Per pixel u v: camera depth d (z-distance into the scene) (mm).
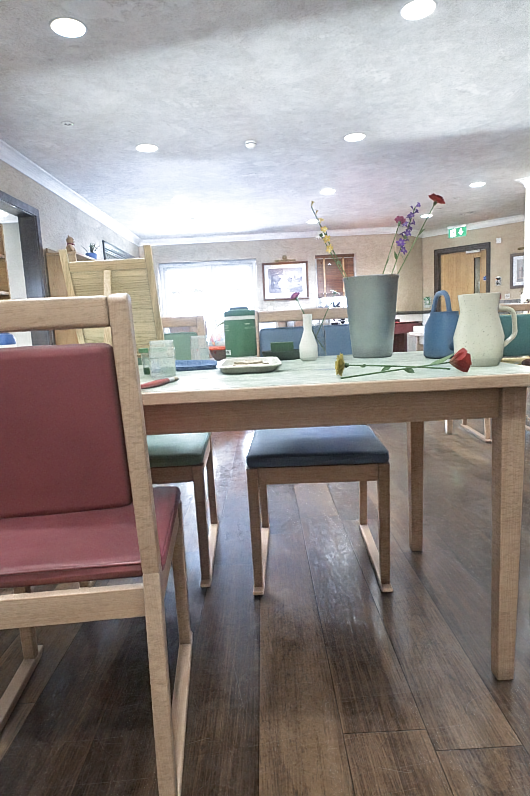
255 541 1616
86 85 3331
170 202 6554
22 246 4994
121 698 1199
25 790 962
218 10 2609
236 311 1699
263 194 6395
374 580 1687
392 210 7724
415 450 1816
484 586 1612
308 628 1440
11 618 868
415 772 961
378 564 1748
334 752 1017
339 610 1522
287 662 1299
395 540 1983
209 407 1100
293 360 1701
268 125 4175
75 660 1348
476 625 1411
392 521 2171
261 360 1606
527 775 940
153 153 4697
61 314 723
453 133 4561
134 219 7438
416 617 1465
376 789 930
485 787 921
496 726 1058
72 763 1020
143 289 1597
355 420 1105
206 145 4563
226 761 1008
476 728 1056
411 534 1872
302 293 9359
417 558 1825
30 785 973
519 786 919
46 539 1007
